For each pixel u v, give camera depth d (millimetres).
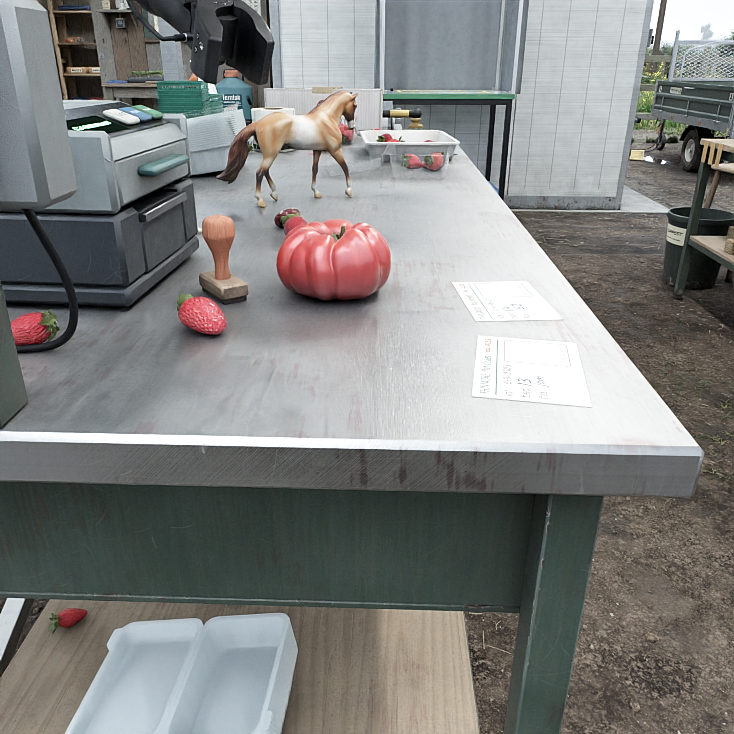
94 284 556
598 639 1336
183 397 425
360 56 4740
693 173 6847
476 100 4239
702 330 2868
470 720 873
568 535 434
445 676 935
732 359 2588
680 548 1586
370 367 467
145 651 902
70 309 471
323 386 440
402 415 404
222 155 1186
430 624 1021
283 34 4699
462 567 496
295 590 511
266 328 534
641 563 1539
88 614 1036
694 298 3253
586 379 451
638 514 1704
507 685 1238
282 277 587
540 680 489
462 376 454
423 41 4648
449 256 731
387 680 928
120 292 556
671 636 1345
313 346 501
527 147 4956
